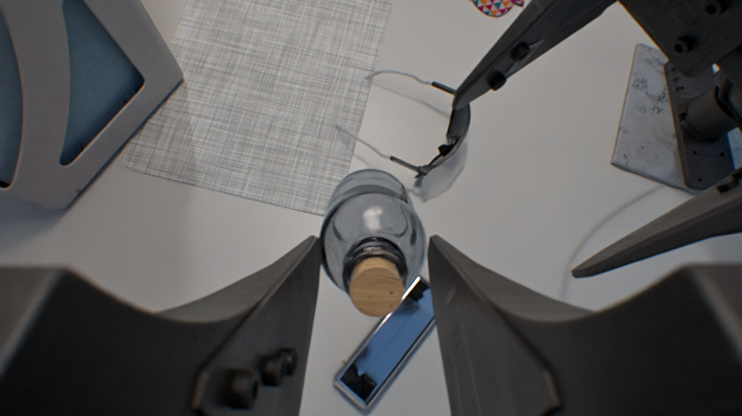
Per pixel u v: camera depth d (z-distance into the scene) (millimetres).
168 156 551
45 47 384
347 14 629
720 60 147
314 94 589
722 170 576
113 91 502
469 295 90
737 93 489
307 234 536
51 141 445
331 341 502
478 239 547
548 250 549
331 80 596
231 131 566
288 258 111
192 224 531
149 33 481
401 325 488
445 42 628
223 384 61
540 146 590
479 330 84
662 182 584
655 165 583
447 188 564
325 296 516
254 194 544
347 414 482
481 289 86
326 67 602
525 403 61
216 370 58
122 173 544
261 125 571
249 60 598
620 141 590
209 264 519
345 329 507
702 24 139
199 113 571
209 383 56
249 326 71
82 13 417
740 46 141
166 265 515
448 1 649
